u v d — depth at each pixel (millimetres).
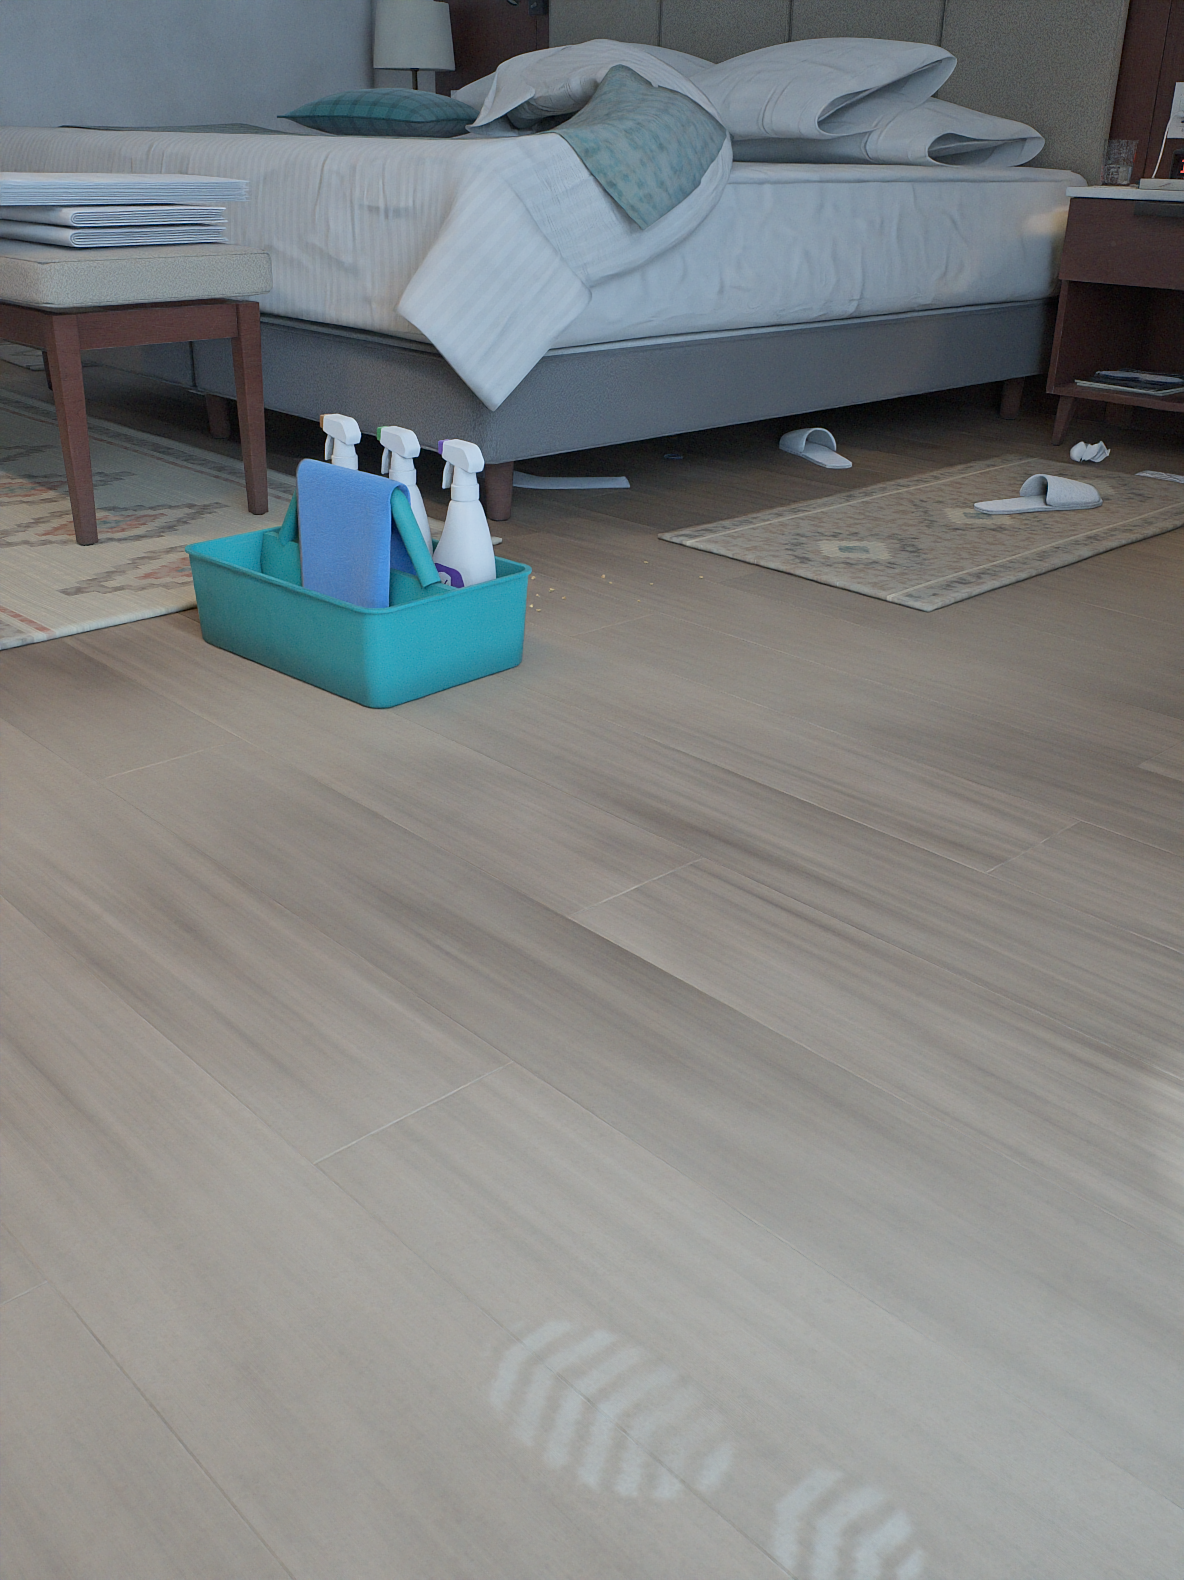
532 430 2508
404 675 1754
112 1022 1131
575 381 2540
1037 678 1904
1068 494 2752
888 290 3027
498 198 2257
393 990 1181
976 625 2109
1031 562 2395
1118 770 1628
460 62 5028
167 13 4844
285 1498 741
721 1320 858
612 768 1606
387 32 4839
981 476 3016
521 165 2291
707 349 2744
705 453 3226
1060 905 1336
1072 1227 938
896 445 3354
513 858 1401
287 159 2604
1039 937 1281
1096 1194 968
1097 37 3396
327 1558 710
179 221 2362
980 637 2058
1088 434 3530
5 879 1342
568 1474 757
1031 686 1875
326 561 1907
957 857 1421
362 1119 1026
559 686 1842
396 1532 724
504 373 2330
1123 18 3352
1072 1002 1184
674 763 1622
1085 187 3123
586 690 1830
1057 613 2171
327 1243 911
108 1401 795
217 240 2416
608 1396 805
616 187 2378
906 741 1695
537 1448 772
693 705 1789
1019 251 3304
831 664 1939
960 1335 851
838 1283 888
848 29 3860
